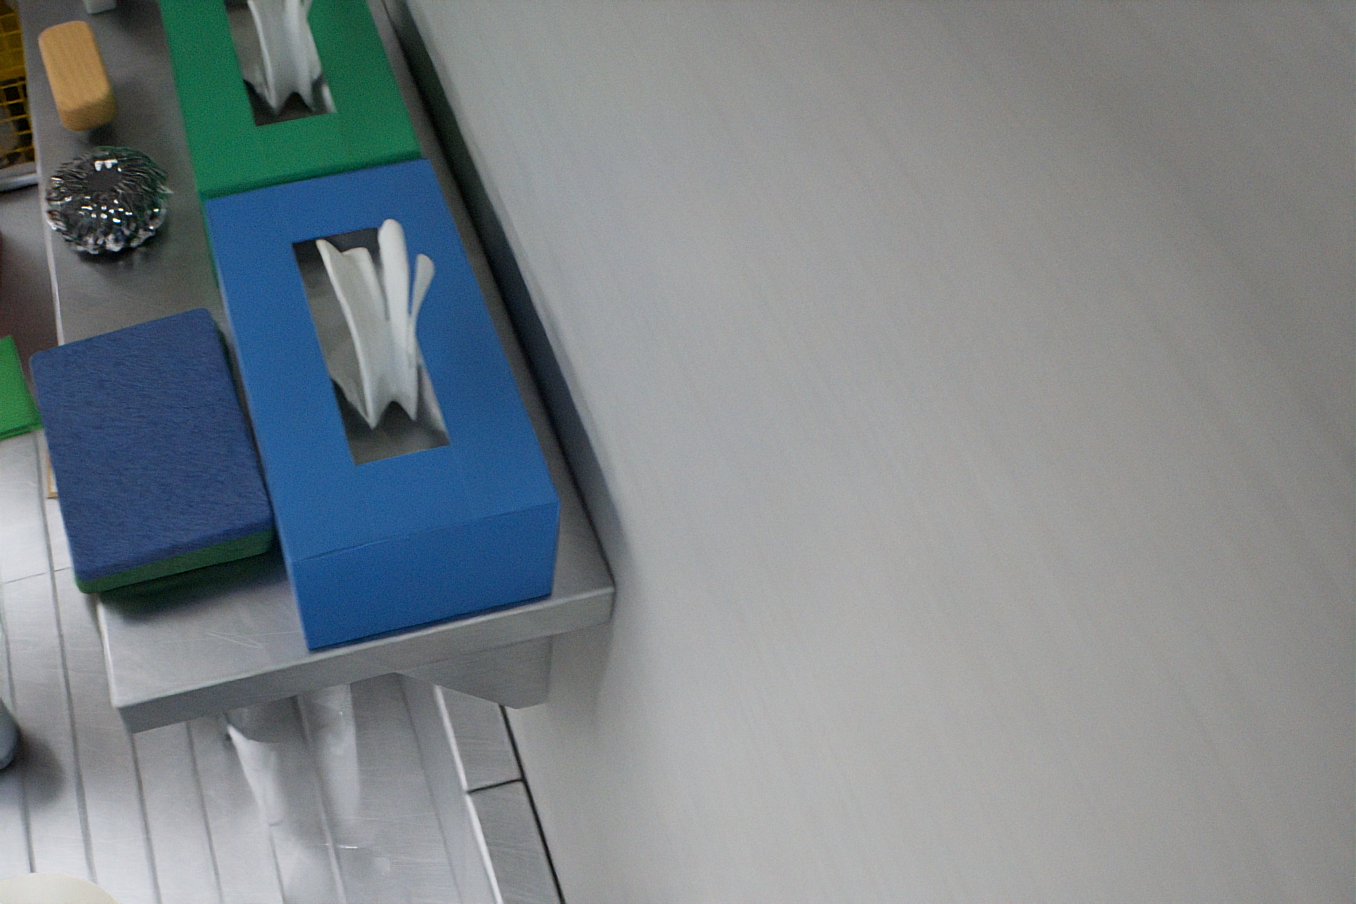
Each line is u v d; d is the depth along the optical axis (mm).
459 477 557
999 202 247
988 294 261
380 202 632
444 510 550
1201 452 210
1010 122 236
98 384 638
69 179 700
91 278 708
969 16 237
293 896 1239
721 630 485
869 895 404
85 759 1303
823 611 389
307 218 628
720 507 454
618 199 476
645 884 705
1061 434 249
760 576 433
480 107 645
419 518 548
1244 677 213
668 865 646
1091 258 224
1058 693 274
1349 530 180
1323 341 175
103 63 744
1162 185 200
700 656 518
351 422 608
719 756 524
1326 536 186
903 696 349
